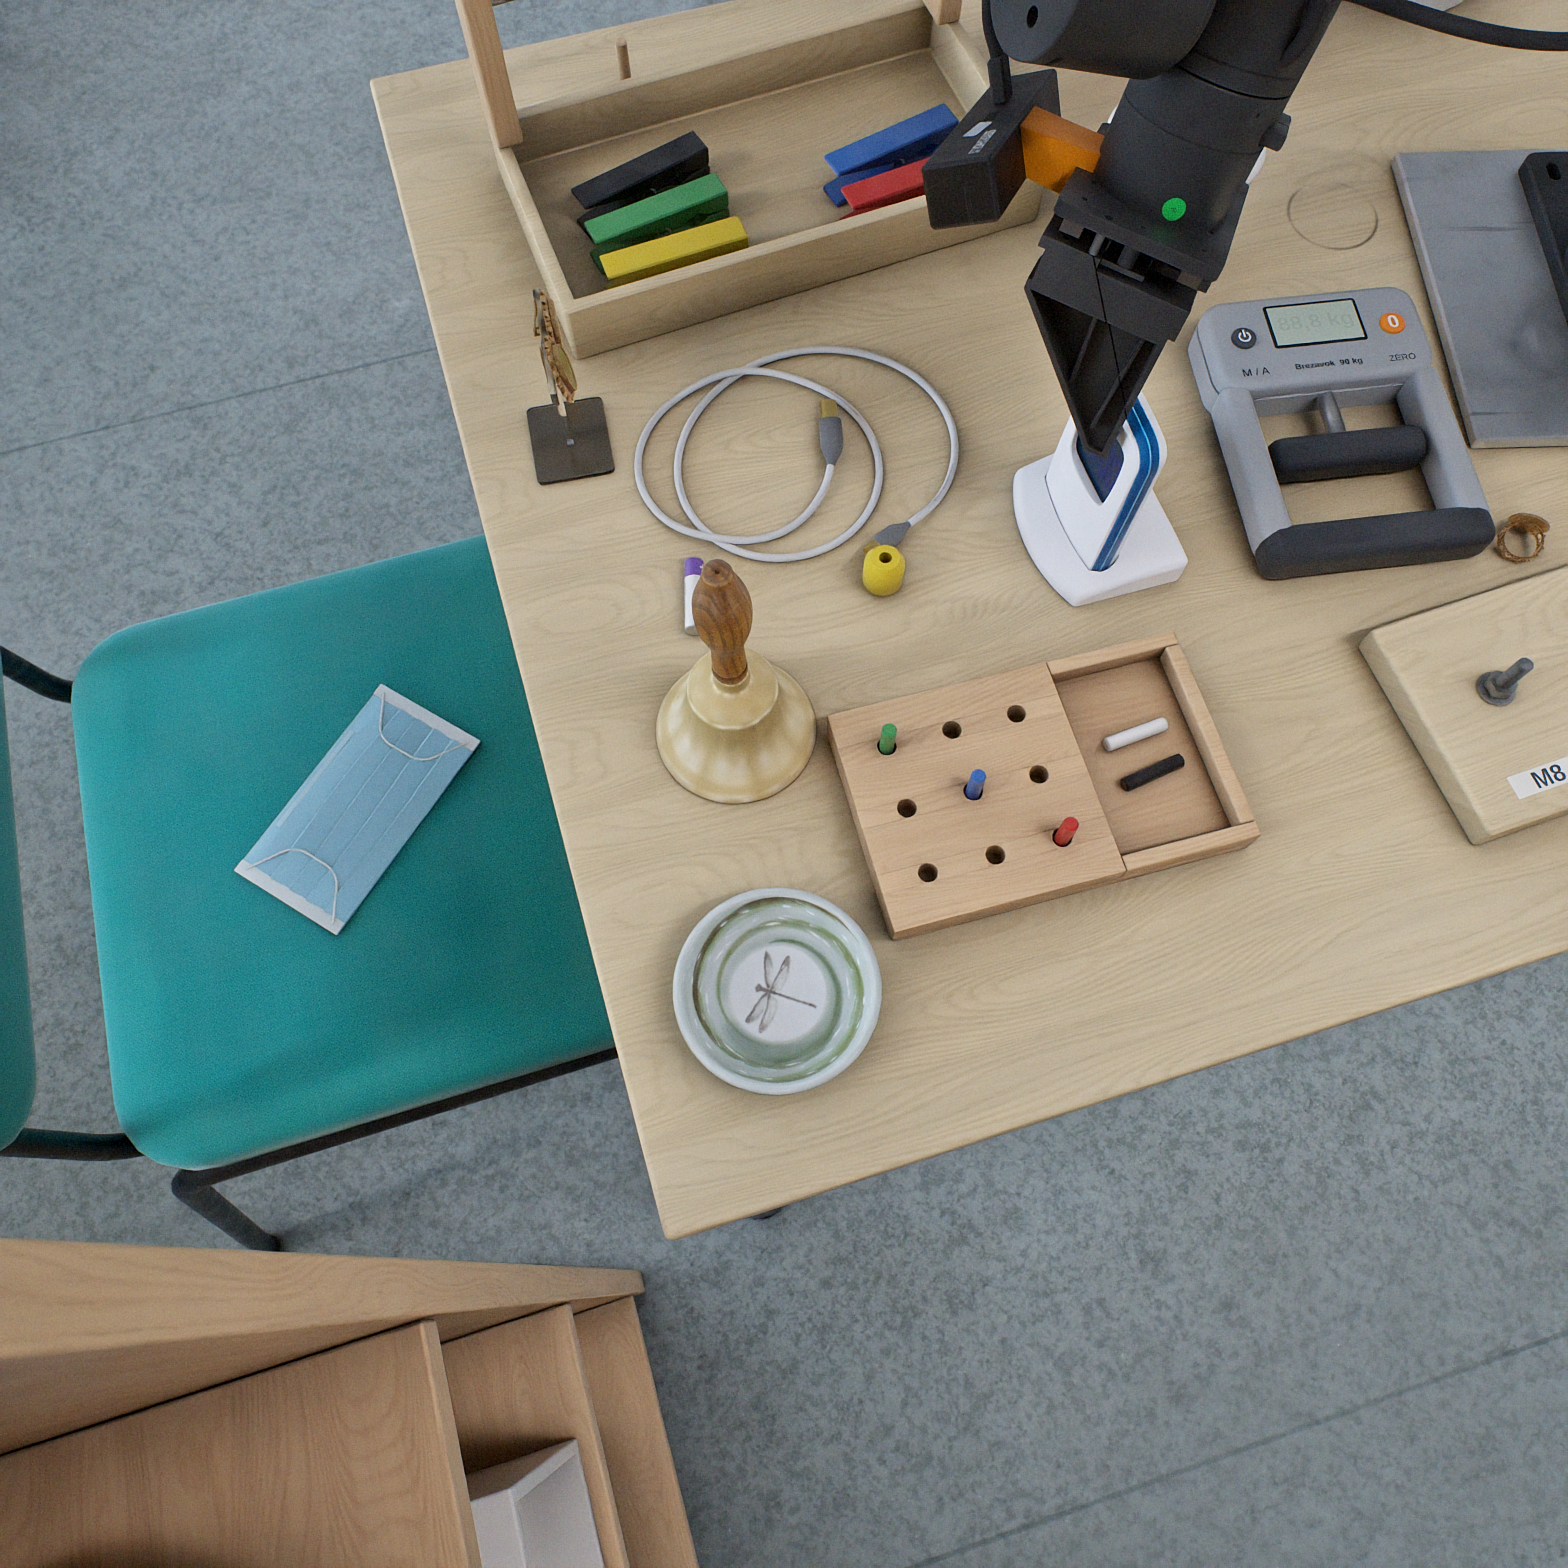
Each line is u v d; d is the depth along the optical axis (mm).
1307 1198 1268
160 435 1615
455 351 742
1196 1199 1268
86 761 962
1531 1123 1295
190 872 920
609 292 707
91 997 1348
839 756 625
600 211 764
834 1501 1171
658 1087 585
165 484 1588
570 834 631
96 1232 1261
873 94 807
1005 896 596
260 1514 469
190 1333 296
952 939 611
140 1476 474
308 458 1602
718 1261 1249
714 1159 573
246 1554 465
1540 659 643
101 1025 1337
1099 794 630
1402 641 647
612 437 720
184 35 1881
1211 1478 1177
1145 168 511
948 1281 1241
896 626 674
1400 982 602
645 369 737
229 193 1766
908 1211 1265
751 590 682
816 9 847
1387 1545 1157
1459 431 689
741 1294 1237
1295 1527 1162
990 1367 1213
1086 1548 1157
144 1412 482
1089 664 642
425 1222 1263
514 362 739
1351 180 789
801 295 757
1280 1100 1304
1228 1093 1307
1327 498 703
